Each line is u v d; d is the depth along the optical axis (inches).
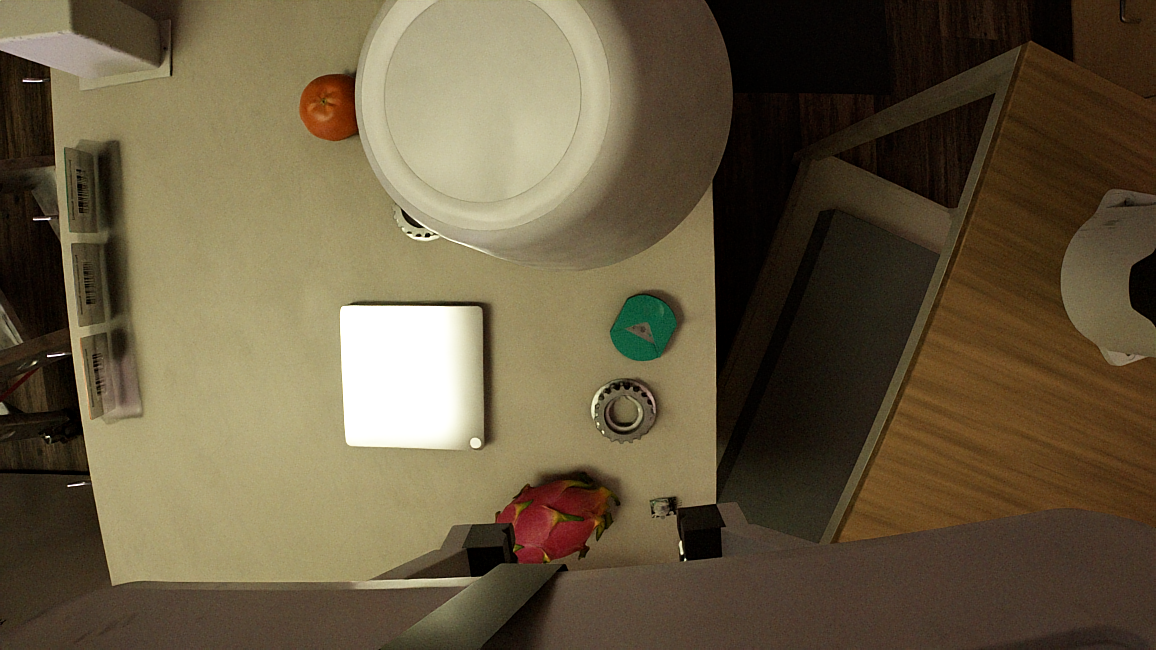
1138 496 25.76
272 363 26.00
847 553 4.19
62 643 3.66
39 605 37.29
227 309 25.77
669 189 12.98
